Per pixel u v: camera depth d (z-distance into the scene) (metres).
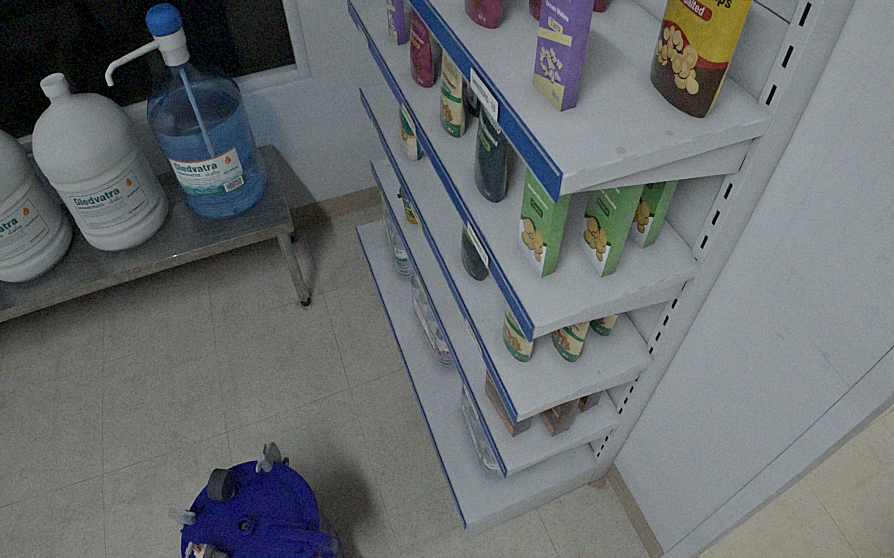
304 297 1.910
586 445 1.486
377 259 1.904
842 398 0.701
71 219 1.629
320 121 1.900
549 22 0.584
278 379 1.761
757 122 0.625
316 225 2.201
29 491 1.493
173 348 1.828
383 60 1.198
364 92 1.602
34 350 1.807
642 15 0.786
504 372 1.019
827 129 0.626
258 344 1.844
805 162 0.671
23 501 1.473
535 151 0.591
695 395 1.047
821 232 0.676
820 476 1.557
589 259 0.836
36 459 1.558
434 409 1.550
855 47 0.559
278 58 1.738
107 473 1.545
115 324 1.886
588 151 0.580
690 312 0.947
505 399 1.000
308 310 1.936
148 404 1.694
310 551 1.082
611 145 0.587
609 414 1.256
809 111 0.643
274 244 2.134
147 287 1.993
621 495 1.503
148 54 1.555
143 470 1.557
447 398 1.572
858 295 0.645
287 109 1.817
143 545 1.422
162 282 2.009
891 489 1.520
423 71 1.108
